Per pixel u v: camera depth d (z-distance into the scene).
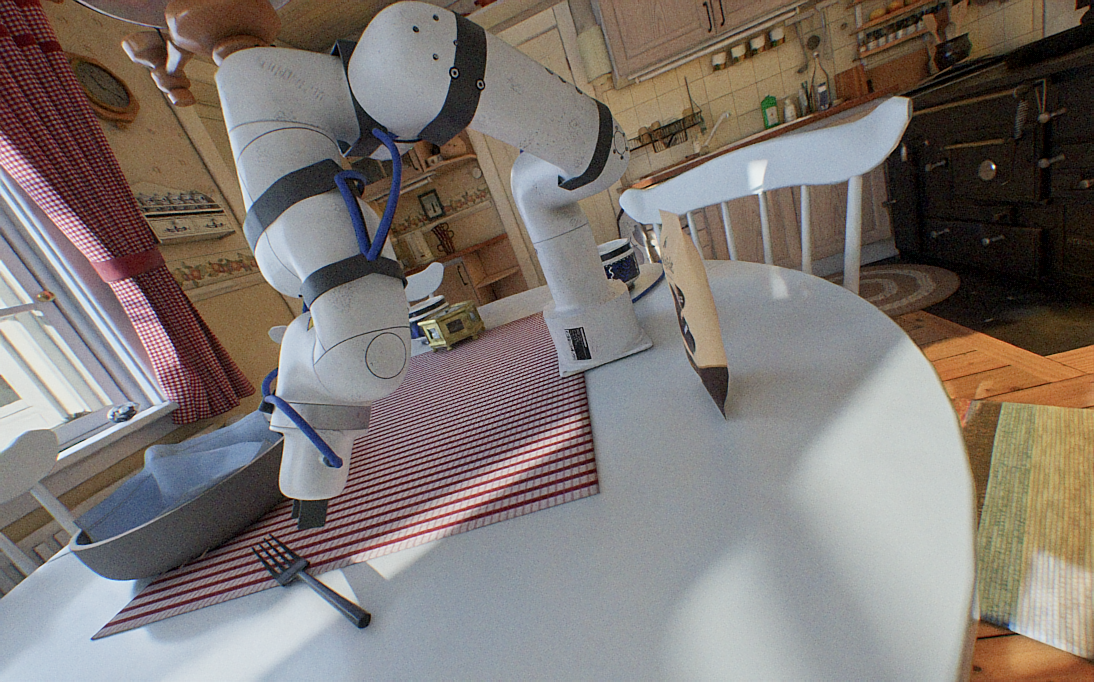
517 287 3.279
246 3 0.442
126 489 0.538
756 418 0.338
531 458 0.399
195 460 0.552
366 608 0.299
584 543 0.282
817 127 2.215
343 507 0.444
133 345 1.371
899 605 0.185
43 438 0.864
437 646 0.250
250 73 0.313
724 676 0.184
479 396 0.603
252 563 0.406
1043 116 1.334
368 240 0.317
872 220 2.334
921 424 0.273
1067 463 0.968
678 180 0.976
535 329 0.829
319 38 2.659
